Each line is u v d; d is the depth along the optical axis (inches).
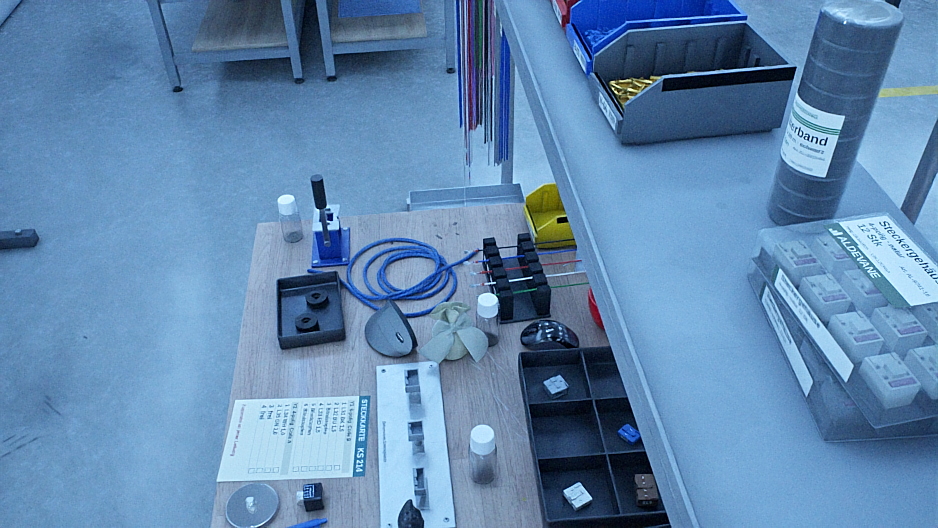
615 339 23.59
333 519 41.88
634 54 33.18
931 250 26.09
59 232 117.93
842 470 19.62
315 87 151.48
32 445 88.03
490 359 50.49
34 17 180.13
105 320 103.31
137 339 100.57
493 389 48.59
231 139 137.43
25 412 91.66
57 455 86.96
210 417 90.82
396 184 126.14
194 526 80.10
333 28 153.32
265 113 144.16
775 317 22.98
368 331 51.79
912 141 133.91
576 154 30.84
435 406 47.24
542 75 35.92
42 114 145.43
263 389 48.84
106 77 156.32
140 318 103.51
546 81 35.47
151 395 93.44
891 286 21.28
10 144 137.51
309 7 181.20
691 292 24.70
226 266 111.33
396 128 139.35
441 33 169.23
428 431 45.83
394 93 149.14
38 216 121.11
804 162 25.27
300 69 150.98
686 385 21.82
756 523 18.54
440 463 44.13
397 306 50.57
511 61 106.17
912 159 129.67
